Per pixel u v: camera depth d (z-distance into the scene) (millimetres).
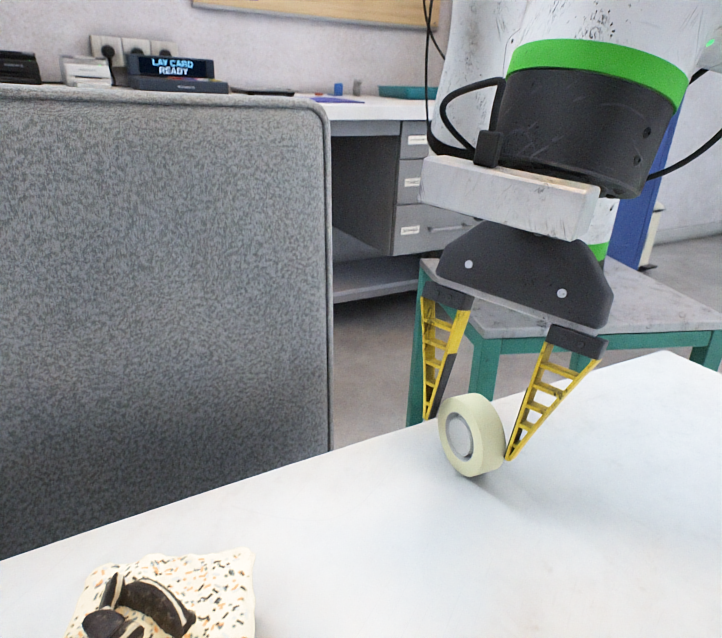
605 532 365
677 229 3849
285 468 404
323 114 538
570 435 459
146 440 541
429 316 419
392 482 396
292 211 542
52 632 289
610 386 535
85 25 1830
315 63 2228
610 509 384
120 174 468
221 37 2031
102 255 482
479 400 396
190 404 549
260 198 521
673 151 3539
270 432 595
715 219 4040
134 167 470
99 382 507
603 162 323
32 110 435
